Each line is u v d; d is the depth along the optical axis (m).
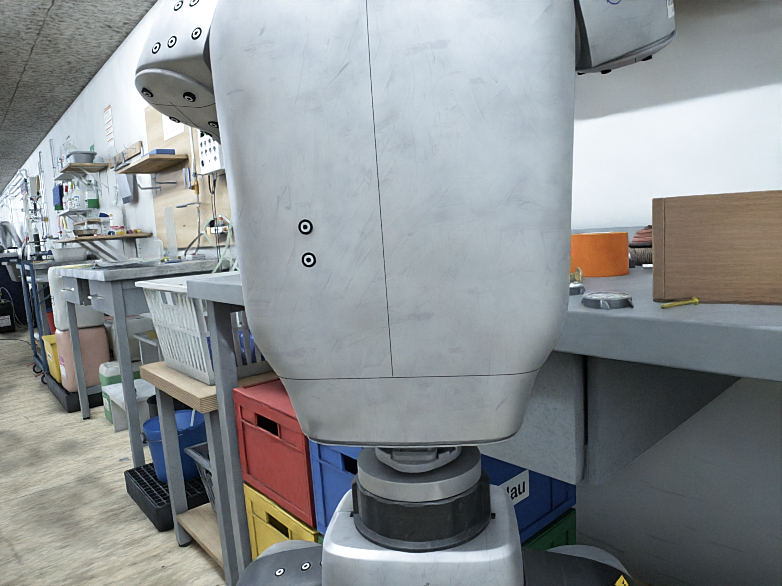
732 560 1.010
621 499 1.180
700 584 1.063
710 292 0.470
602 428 0.538
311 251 0.293
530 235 0.278
